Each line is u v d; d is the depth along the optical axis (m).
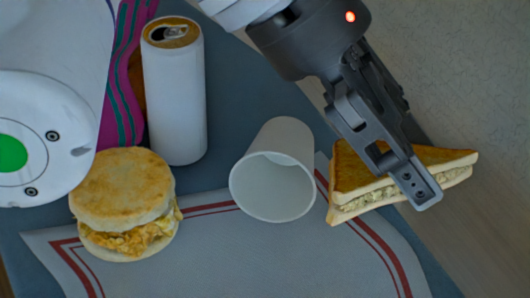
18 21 0.461
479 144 0.891
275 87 0.960
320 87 1.220
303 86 1.275
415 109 0.993
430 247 1.056
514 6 0.770
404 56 0.980
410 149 0.569
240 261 0.777
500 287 0.931
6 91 0.430
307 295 0.750
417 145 0.646
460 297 0.752
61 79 0.448
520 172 0.838
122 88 0.892
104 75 0.504
